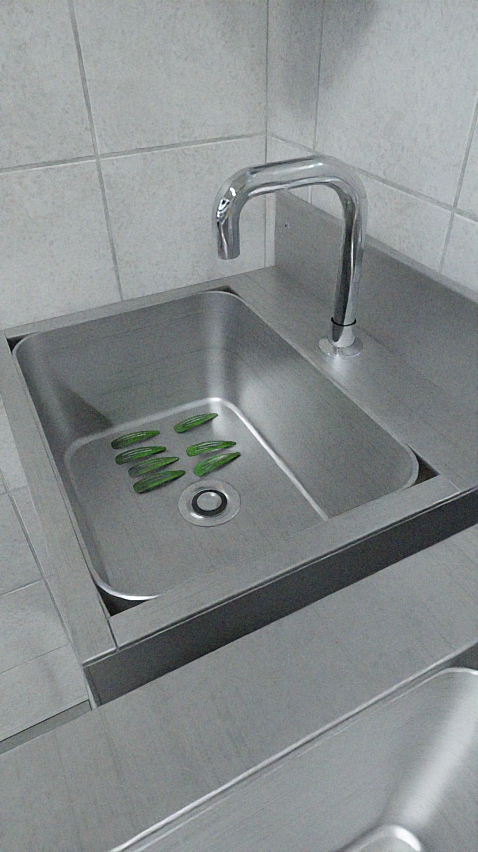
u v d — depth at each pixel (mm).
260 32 574
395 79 444
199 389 710
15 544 821
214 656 284
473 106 389
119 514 577
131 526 565
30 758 249
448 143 417
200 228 668
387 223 503
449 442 433
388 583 315
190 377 694
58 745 253
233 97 598
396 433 443
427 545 419
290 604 373
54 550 361
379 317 535
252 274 673
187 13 535
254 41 576
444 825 381
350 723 266
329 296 601
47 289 625
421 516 387
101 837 226
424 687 289
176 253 672
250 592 340
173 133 591
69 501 396
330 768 292
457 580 315
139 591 506
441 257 459
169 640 329
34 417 469
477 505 419
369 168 502
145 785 240
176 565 527
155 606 328
